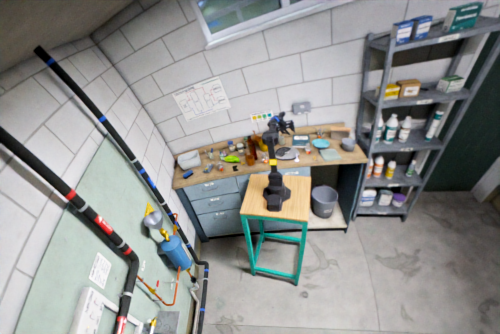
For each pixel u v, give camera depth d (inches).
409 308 33.85
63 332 33.97
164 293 61.57
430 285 28.93
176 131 59.68
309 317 57.68
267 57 24.79
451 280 23.37
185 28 24.57
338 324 50.50
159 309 59.36
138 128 50.66
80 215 35.29
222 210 71.19
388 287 40.14
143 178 48.51
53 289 32.07
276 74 28.08
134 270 44.03
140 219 50.55
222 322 77.20
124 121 45.13
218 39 26.26
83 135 34.68
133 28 27.03
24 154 22.65
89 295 35.20
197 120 52.97
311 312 57.62
